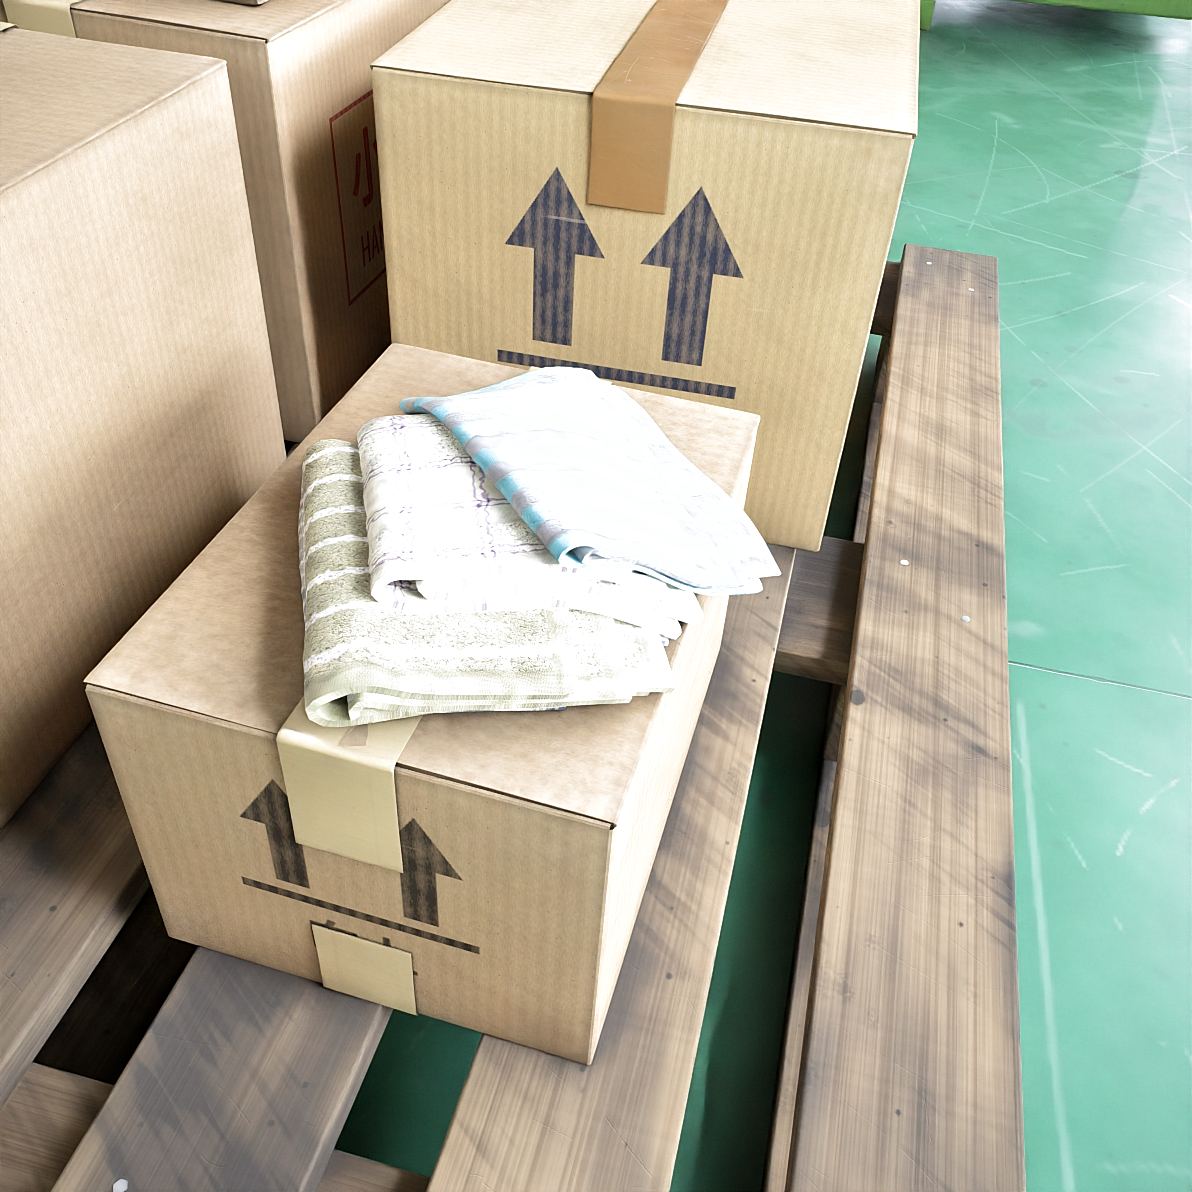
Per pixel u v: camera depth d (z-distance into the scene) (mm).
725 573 520
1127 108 2126
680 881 610
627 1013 551
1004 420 1266
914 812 654
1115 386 1336
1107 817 846
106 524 645
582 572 460
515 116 678
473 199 716
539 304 752
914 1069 538
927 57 2315
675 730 559
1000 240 1640
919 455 938
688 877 612
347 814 454
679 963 573
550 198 705
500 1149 500
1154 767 886
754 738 691
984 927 599
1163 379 1354
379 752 431
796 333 726
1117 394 1322
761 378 751
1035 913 779
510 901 461
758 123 651
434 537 461
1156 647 992
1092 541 1104
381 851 463
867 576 815
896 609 789
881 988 569
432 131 694
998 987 573
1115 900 791
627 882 495
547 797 421
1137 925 776
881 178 655
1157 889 800
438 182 714
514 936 476
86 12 729
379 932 506
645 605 478
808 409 758
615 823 415
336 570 460
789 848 809
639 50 724
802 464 786
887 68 726
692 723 658
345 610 440
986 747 695
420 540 459
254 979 555
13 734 603
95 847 607
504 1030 530
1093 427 1264
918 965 580
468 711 444
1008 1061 544
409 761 429
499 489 480
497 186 707
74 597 629
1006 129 2006
